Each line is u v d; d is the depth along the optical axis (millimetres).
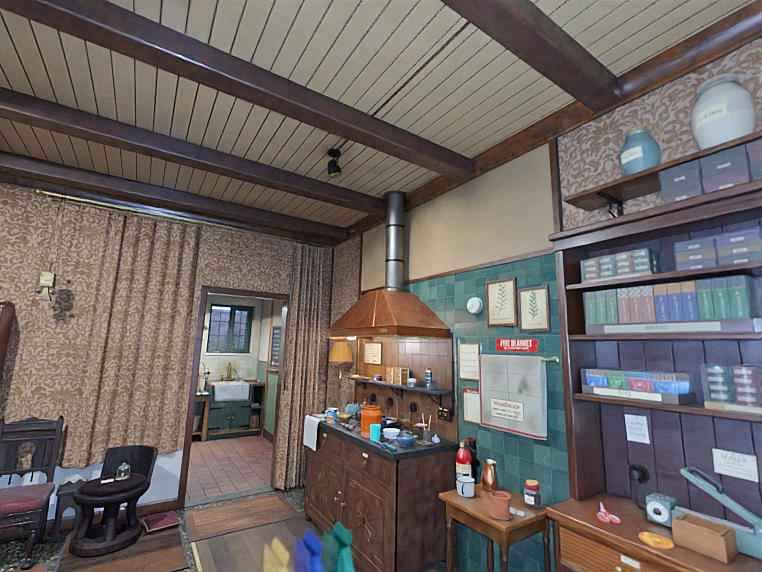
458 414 2587
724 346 1441
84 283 3242
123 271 3404
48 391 3020
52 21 1475
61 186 3234
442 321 2833
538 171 2279
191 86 2004
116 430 3233
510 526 1694
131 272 3431
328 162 2601
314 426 3213
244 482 4131
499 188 2525
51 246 3150
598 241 1644
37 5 1406
